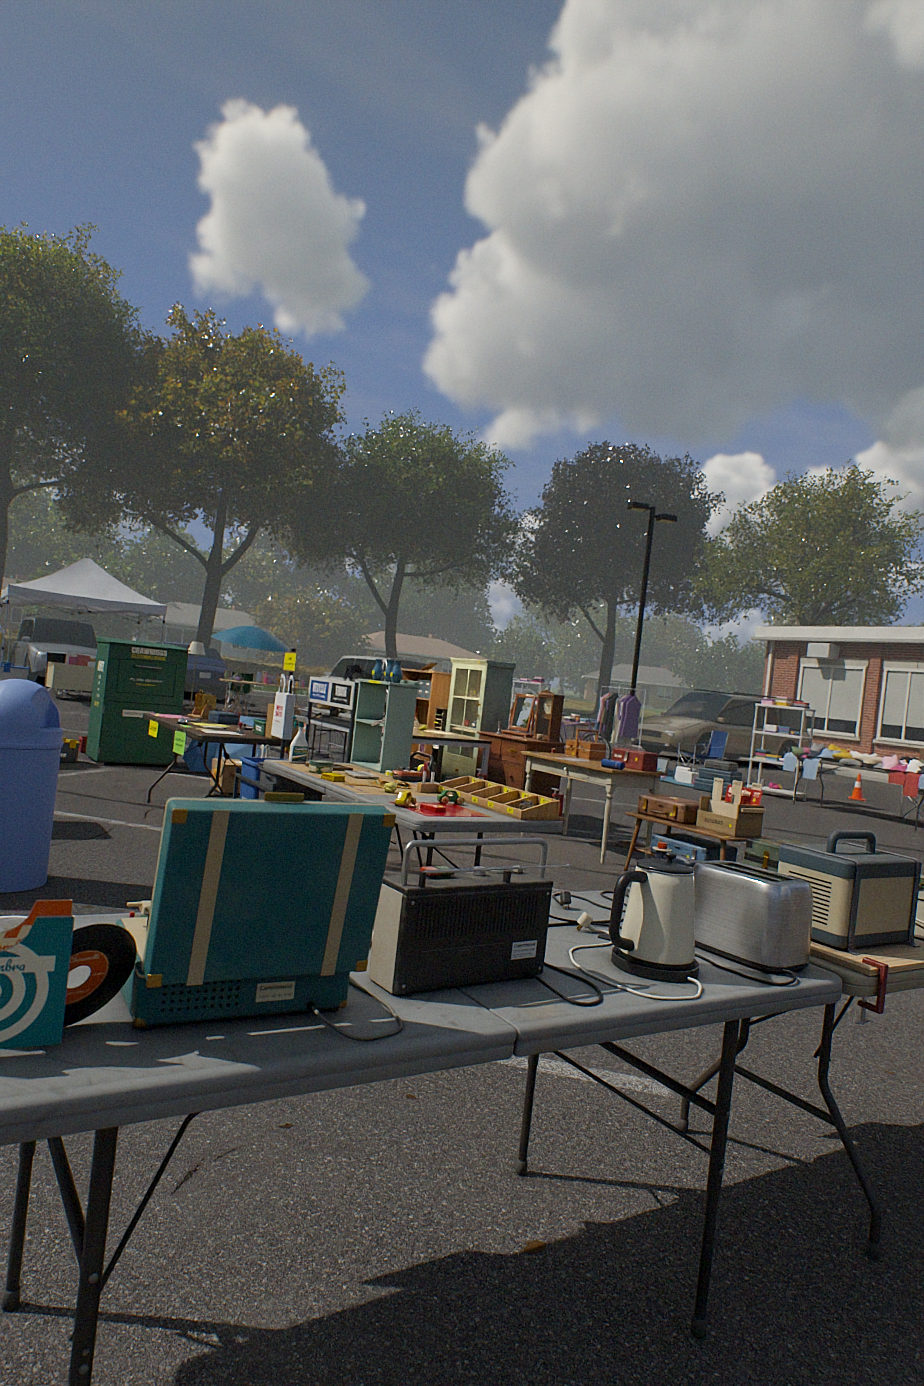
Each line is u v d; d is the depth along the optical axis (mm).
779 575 39478
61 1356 1566
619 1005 1572
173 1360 1584
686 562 46533
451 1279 1880
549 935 1977
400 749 4949
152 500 36721
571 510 44984
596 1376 1655
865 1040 3591
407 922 1489
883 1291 1998
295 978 1355
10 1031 1133
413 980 1504
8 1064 1112
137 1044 1208
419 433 41304
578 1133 2568
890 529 37960
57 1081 1083
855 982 1930
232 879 1215
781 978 1843
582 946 1904
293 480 34224
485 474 41375
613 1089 1890
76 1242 1194
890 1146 2699
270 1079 1185
